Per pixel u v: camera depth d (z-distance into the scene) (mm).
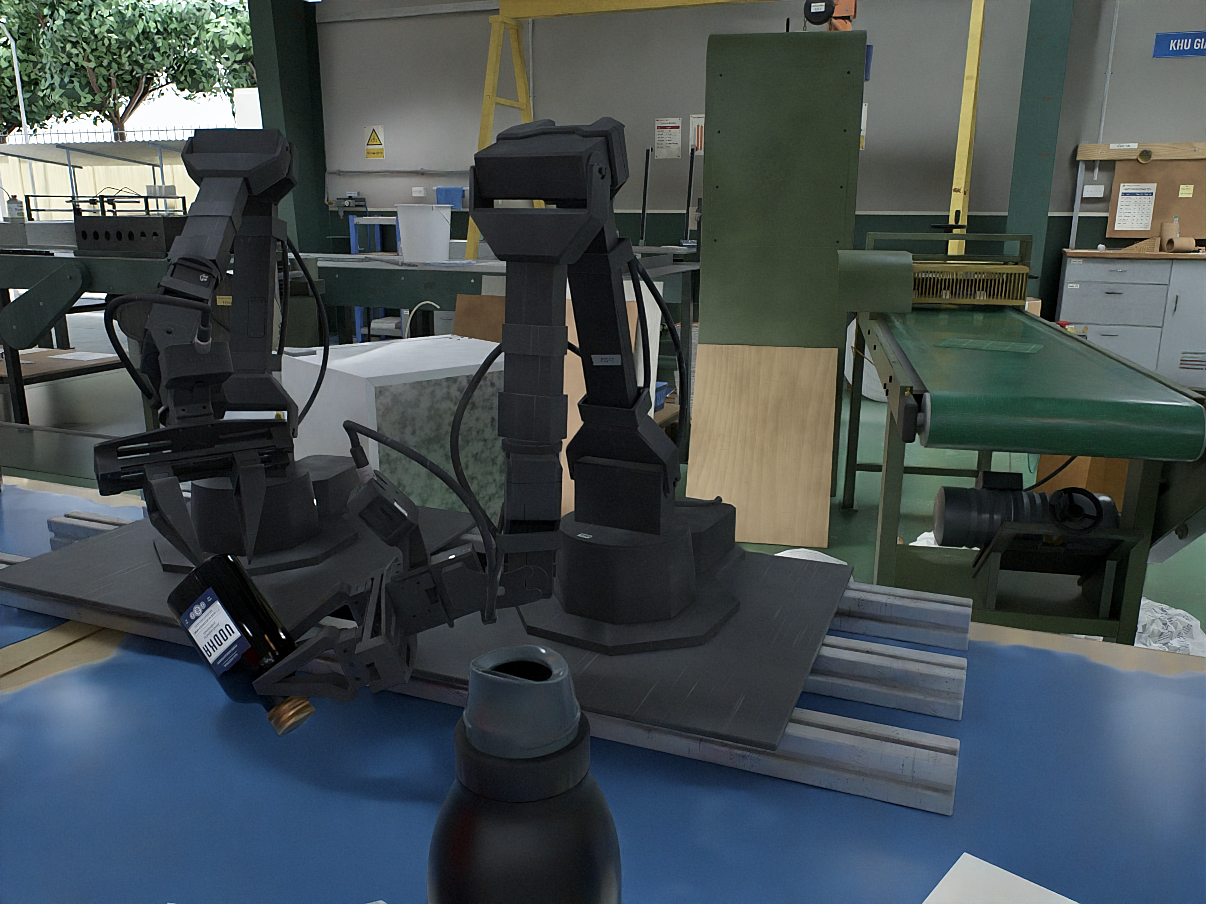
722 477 3515
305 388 2051
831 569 1006
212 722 790
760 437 3516
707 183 3479
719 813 675
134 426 5227
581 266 768
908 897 593
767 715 715
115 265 4642
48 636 948
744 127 3403
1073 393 1746
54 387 6329
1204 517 1819
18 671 877
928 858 629
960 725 792
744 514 3476
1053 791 703
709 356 3606
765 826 661
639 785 707
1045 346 2347
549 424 696
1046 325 2846
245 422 798
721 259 3536
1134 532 1874
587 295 783
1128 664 900
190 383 746
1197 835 654
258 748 752
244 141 1009
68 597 928
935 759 670
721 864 622
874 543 3463
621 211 7697
